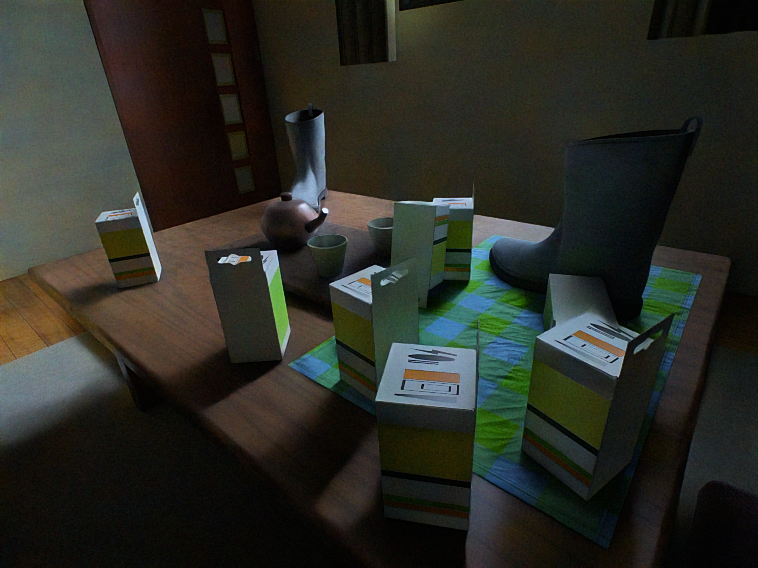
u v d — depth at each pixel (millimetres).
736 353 1033
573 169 508
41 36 1609
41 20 1598
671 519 306
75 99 1736
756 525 585
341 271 673
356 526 310
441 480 282
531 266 609
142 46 1912
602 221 494
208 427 413
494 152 1656
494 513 314
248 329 480
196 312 618
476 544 294
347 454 370
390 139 1957
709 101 1192
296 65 2166
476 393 250
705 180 1264
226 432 401
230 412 425
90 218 1883
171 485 771
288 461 367
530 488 330
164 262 804
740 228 1253
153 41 1940
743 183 1210
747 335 1111
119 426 913
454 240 639
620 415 291
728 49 1129
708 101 1194
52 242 1798
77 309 648
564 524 303
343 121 2101
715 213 1278
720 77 1159
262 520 700
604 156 466
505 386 438
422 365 288
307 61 2108
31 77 1616
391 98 1870
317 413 418
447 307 593
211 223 1019
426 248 574
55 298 715
